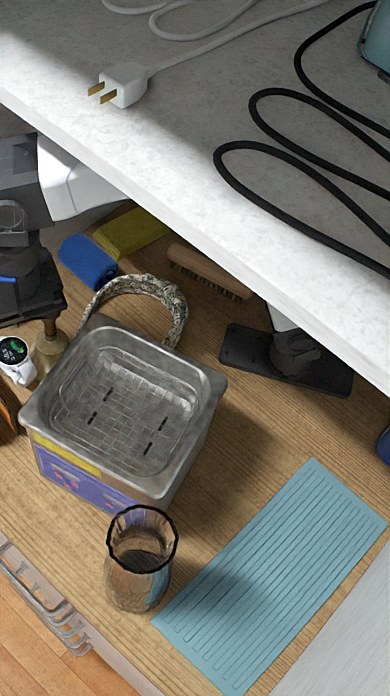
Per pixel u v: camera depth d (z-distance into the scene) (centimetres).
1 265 60.5
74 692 143.4
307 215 40.9
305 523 80.7
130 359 74.5
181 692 68.4
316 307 36.9
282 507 81.6
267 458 85.6
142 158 42.1
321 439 87.9
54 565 74.8
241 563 76.9
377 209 42.0
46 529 77.1
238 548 77.9
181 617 72.8
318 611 75.1
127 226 101.9
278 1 56.2
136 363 74.5
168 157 42.4
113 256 100.6
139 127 43.8
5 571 79.1
